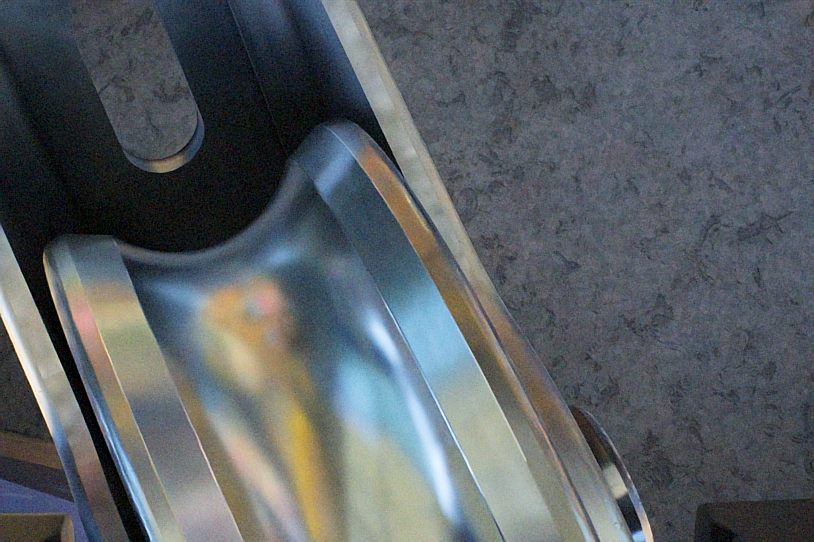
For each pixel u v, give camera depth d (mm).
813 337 1194
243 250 158
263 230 160
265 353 145
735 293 1211
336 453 139
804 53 1215
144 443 135
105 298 146
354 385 141
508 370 135
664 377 1217
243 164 197
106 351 140
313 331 145
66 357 168
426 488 137
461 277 139
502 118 1266
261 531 135
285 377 143
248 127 195
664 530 1206
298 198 157
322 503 138
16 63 184
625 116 1243
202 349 145
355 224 146
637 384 1222
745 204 1215
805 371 1193
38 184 191
